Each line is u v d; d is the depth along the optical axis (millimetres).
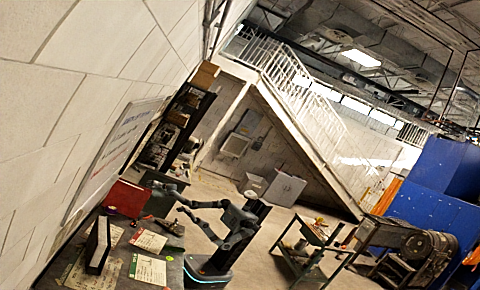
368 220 3719
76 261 961
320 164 6130
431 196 4218
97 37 428
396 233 3637
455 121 14120
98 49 461
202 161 6518
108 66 563
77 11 320
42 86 334
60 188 649
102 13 392
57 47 322
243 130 6704
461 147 4415
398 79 10989
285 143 7128
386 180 7787
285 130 6904
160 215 2674
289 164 7082
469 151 4301
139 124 1530
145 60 844
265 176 6874
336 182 6177
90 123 657
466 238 3063
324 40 10659
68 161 620
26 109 316
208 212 3943
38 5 235
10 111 277
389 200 6442
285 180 5935
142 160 2854
